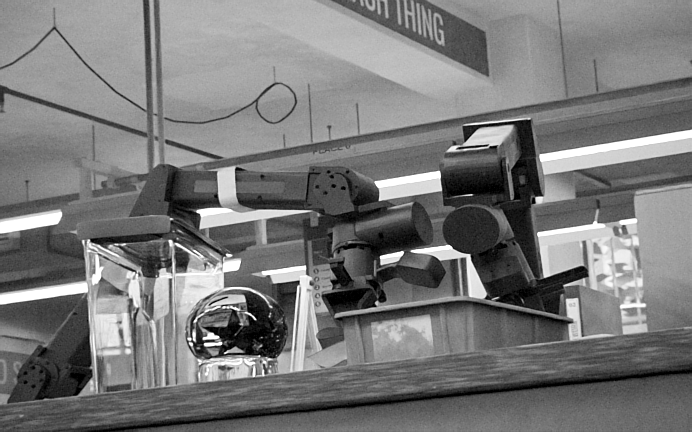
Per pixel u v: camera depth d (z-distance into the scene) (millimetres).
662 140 4585
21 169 10768
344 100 9620
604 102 5090
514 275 2067
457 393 1577
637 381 1501
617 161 4695
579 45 8850
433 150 4769
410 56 7821
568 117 4653
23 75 8928
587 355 1483
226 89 9321
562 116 5142
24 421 1736
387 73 8054
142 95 9360
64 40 7973
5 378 11411
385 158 4832
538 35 8411
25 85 9095
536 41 8378
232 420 1676
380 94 9538
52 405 1724
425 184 4931
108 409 1693
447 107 9844
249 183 2364
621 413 1502
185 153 10569
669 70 9339
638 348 1464
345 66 9019
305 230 5485
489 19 8395
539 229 5553
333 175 2309
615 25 8566
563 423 1524
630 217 5420
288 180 2342
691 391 1478
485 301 1621
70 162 10656
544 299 2138
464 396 1572
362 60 7847
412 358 1557
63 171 10860
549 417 1531
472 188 2148
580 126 4586
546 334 1719
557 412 1529
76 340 2413
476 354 1529
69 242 9847
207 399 1645
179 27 8309
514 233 2397
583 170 8650
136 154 10541
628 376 1511
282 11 7161
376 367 1571
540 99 8295
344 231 2295
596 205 5517
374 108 9799
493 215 2081
